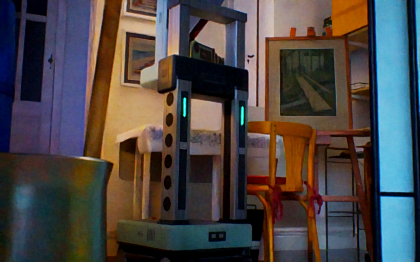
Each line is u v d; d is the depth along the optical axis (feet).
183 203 7.472
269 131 8.784
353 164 10.901
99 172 1.991
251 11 14.867
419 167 4.938
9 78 2.407
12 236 1.742
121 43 11.393
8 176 1.766
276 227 12.571
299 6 13.687
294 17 13.571
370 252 10.219
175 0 7.933
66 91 17.009
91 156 2.189
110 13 2.271
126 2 11.496
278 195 8.507
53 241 1.800
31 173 1.786
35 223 1.775
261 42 14.386
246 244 7.959
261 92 14.174
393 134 4.991
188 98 7.724
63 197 1.847
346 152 12.611
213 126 12.146
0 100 2.321
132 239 8.085
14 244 1.739
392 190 4.901
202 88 7.945
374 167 4.843
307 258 10.937
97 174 1.982
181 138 7.565
